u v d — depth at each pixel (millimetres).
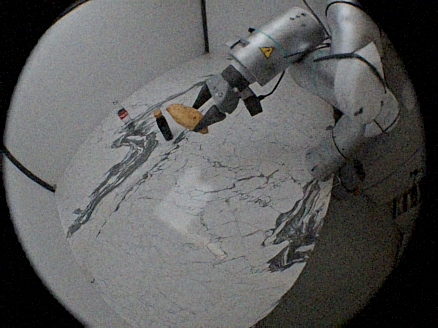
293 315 431
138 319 148
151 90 757
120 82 635
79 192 414
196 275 286
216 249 328
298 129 533
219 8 616
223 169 454
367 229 714
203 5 607
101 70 464
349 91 78
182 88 727
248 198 400
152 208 393
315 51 126
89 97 492
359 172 849
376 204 830
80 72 344
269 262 293
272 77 196
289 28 113
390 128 94
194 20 718
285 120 562
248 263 299
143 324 135
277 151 480
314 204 366
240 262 303
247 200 397
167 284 264
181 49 868
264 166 452
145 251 319
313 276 667
